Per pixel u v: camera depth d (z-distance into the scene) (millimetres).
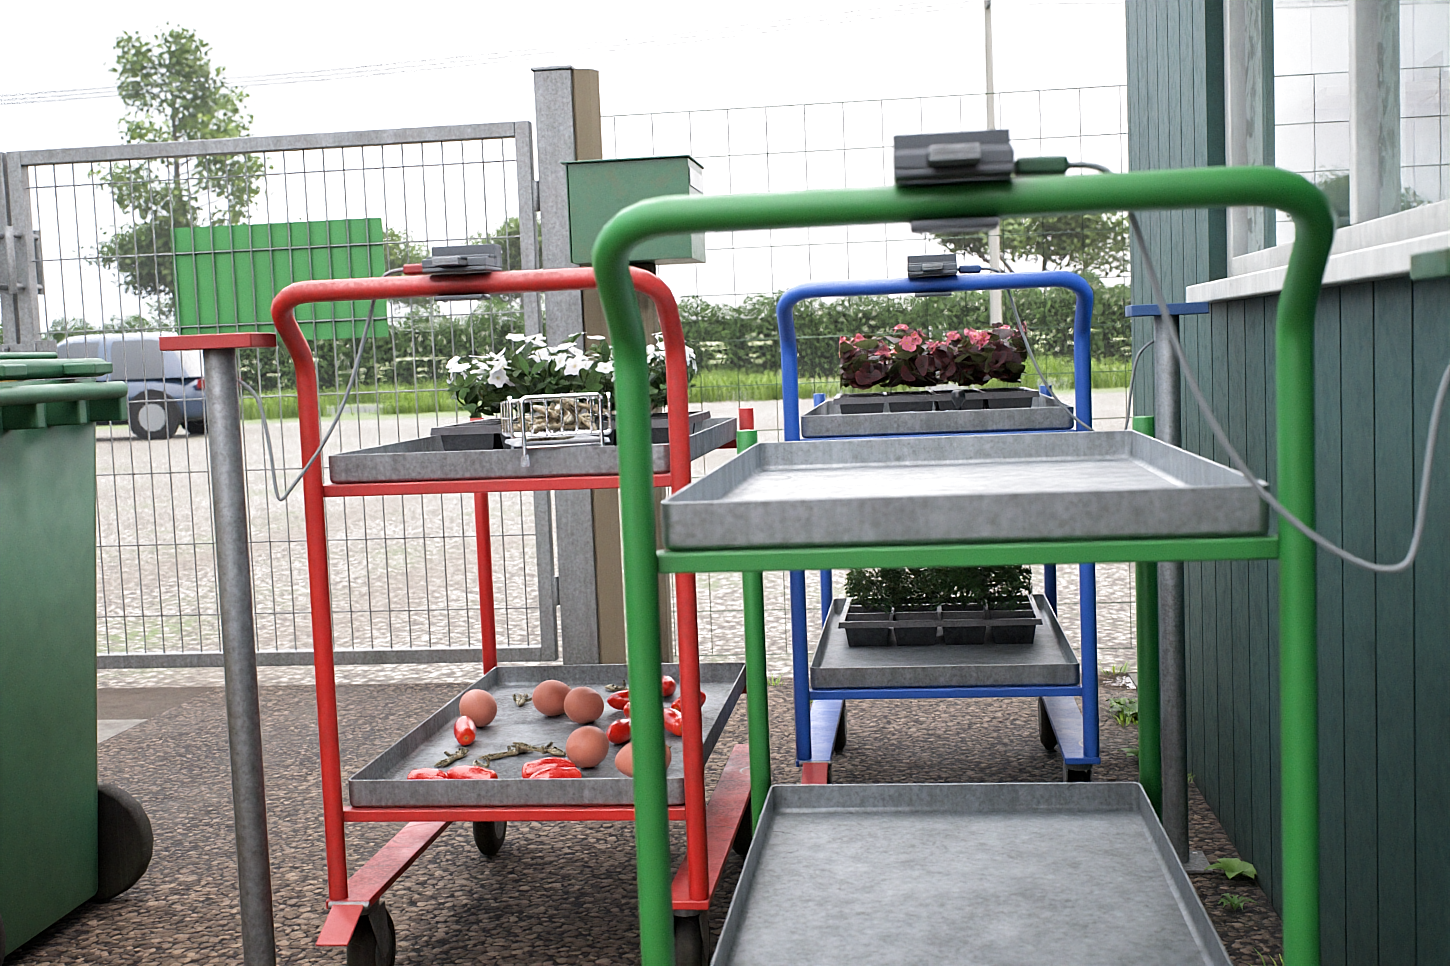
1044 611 3409
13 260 4289
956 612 3162
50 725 2417
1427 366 1581
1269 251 2403
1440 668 1570
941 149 1007
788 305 2593
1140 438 1848
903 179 1057
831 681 2747
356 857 2811
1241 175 1037
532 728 2532
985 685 2717
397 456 2079
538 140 4117
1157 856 1785
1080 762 2680
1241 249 2687
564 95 4098
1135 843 1836
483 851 2751
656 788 1224
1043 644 3055
